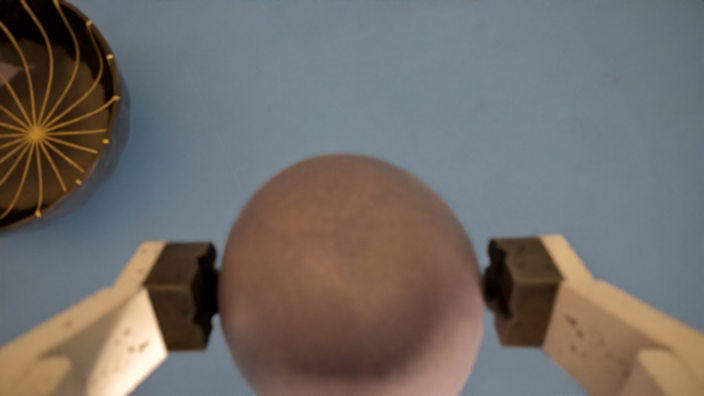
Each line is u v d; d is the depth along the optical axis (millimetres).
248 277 81
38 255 212
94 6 239
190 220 217
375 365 77
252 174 222
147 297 85
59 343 72
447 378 85
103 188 219
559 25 243
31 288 209
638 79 237
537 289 84
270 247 79
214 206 218
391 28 240
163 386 201
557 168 226
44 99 219
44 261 211
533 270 86
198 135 226
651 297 214
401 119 230
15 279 209
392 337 76
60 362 68
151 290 85
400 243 78
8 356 69
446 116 231
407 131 228
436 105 232
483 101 233
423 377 81
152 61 234
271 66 234
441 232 85
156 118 227
